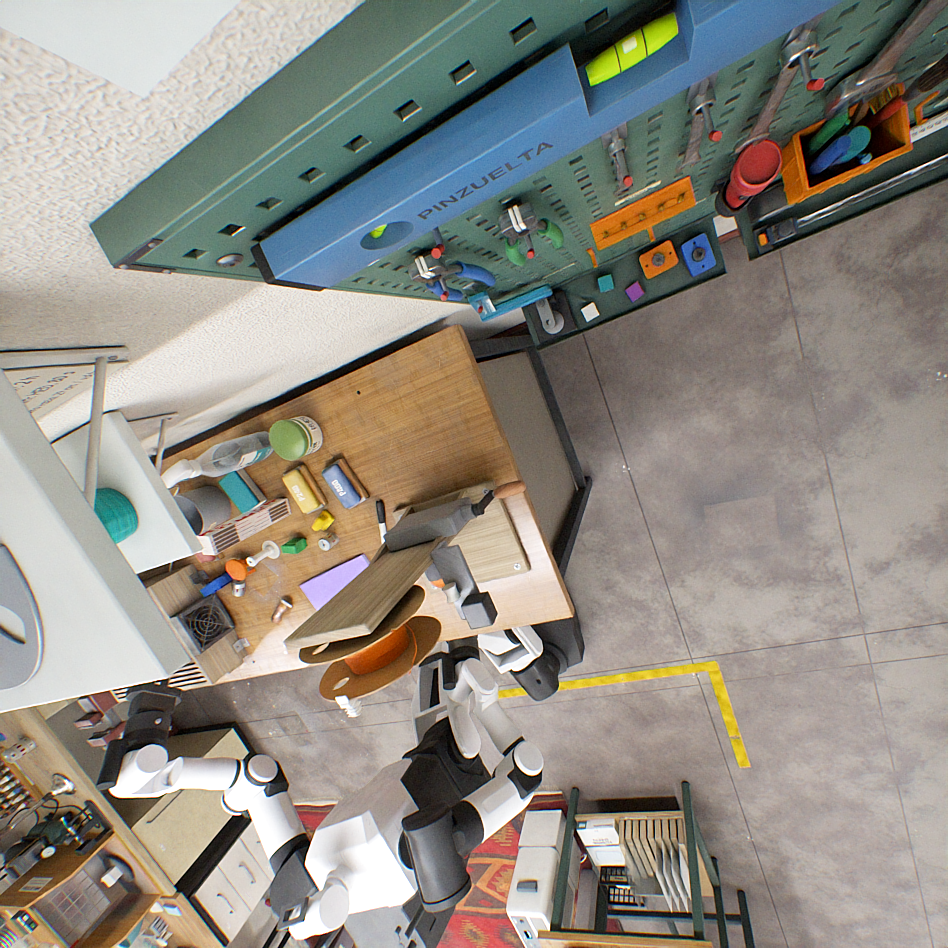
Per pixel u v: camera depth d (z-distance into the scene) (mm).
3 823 2404
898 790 2007
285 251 272
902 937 2281
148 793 1085
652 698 2159
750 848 2325
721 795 2255
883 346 1476
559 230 456
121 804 2594
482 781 1321
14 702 364
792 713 2006
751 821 2265
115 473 656
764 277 1491
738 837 2320
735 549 1820
